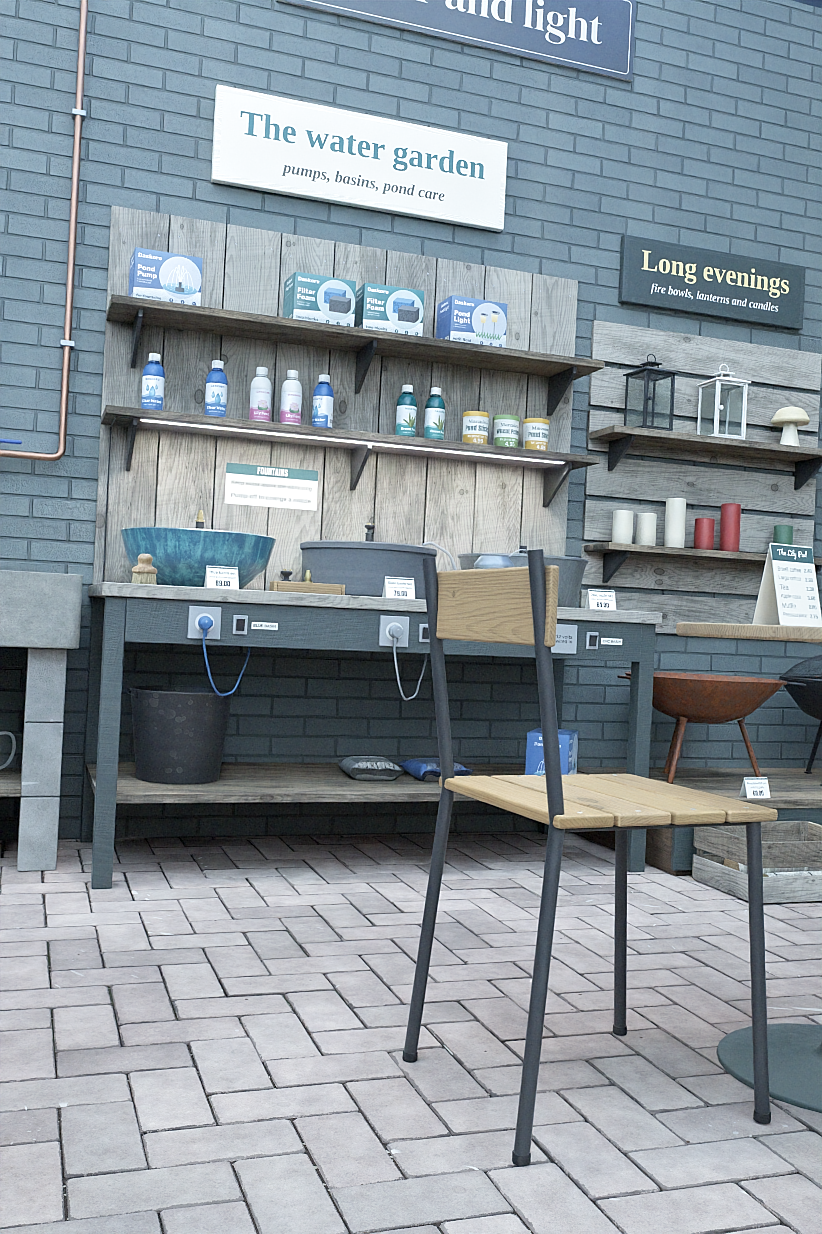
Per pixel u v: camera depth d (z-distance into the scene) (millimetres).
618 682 4067
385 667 3778
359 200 3701
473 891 3031
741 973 2403
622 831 1979
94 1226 1300
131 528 3144
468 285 3840
